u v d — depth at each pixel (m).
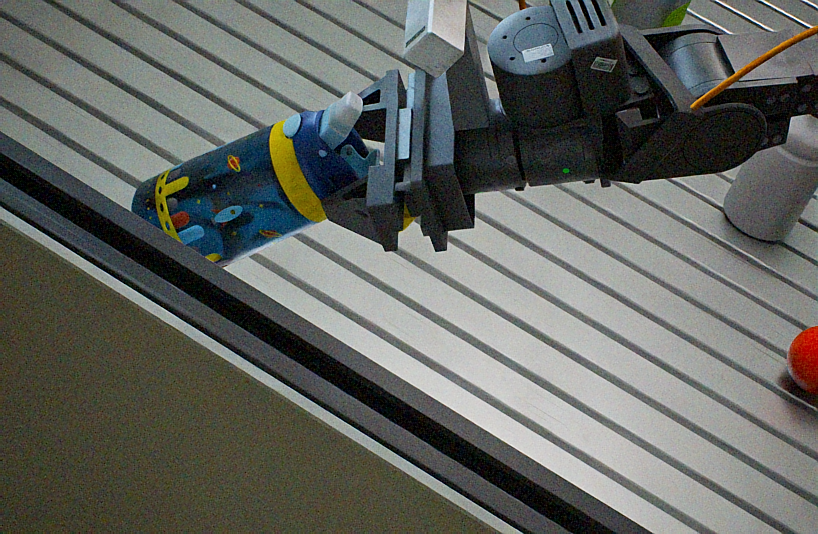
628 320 1.452
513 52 0.915
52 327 0.558
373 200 0.938
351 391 0.538
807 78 0.962
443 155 0.951
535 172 0.964
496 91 1.634
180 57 1.536
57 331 0.558
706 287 1.513
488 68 1.657
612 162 0.968
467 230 1.477
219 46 1.563
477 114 0.954
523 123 0.937
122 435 0.574
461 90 0.938
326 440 0.520
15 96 1.437
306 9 1.642
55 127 1.423
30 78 1.458
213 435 0.548
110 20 1.546
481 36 1.694
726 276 1.531
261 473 0.547
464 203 0.969
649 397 1.393
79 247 0.540
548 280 1.460
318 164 0.980
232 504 0.565
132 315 0.533
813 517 1.347
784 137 0.974
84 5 1.551
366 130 1.032
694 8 1.843
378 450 0.515
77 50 1.503
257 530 0.566
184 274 0.548
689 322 1.472
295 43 1.599
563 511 0.522
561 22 0.910
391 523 0.528
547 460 1.311
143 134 1.448
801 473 1.378
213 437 0.549
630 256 1.514
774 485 1.360
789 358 1.433
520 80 0.907
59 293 0.546
